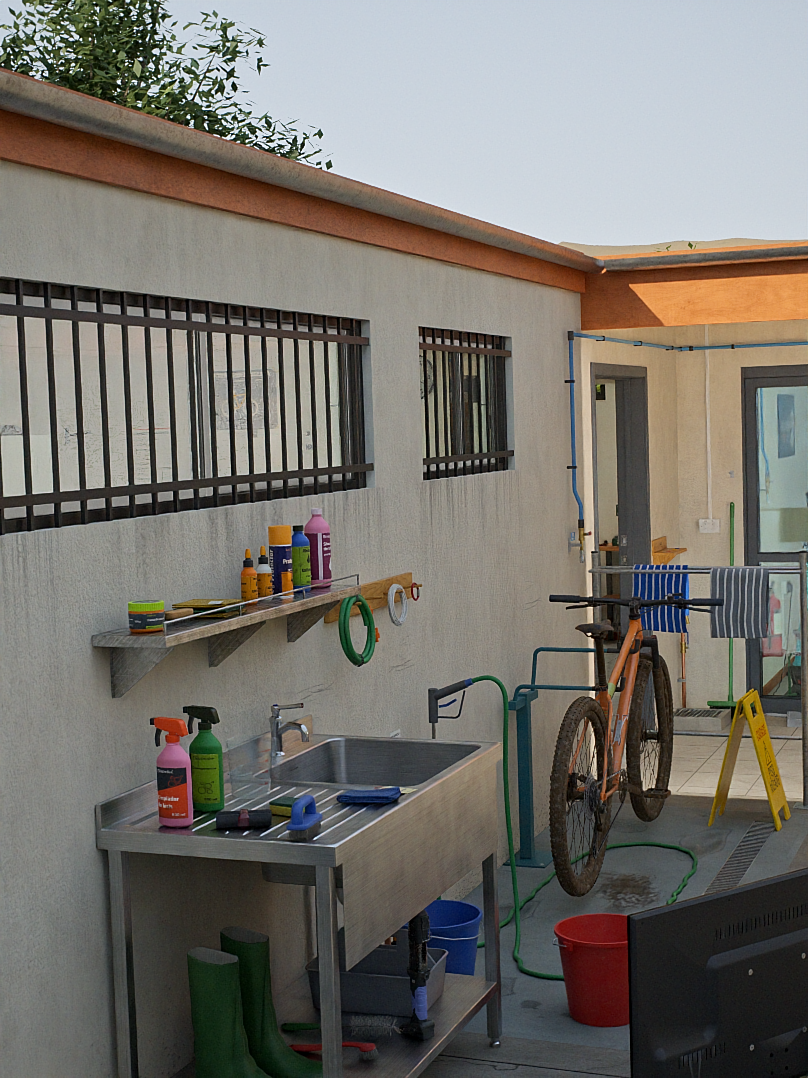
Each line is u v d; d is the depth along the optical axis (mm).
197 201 4292
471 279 6400
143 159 4036
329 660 5127
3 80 3312
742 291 7599
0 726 3520
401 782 4828
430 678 5961
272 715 4646
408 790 4162
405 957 4608
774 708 9891
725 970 4168
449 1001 4617
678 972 4104
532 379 7150
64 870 3747
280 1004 4637
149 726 4102
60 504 3755
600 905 6130
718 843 6955
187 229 4292
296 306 4912
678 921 4097
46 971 3678
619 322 7824
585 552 7955
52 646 3705
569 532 7691
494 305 6664
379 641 5510
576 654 7797
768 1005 4264
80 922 3808
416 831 4119
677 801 7749
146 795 4056
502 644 6745
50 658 3697
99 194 3895
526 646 7054
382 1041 4335
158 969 4139
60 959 3730
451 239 6114
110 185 3941
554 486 7461
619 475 9186
